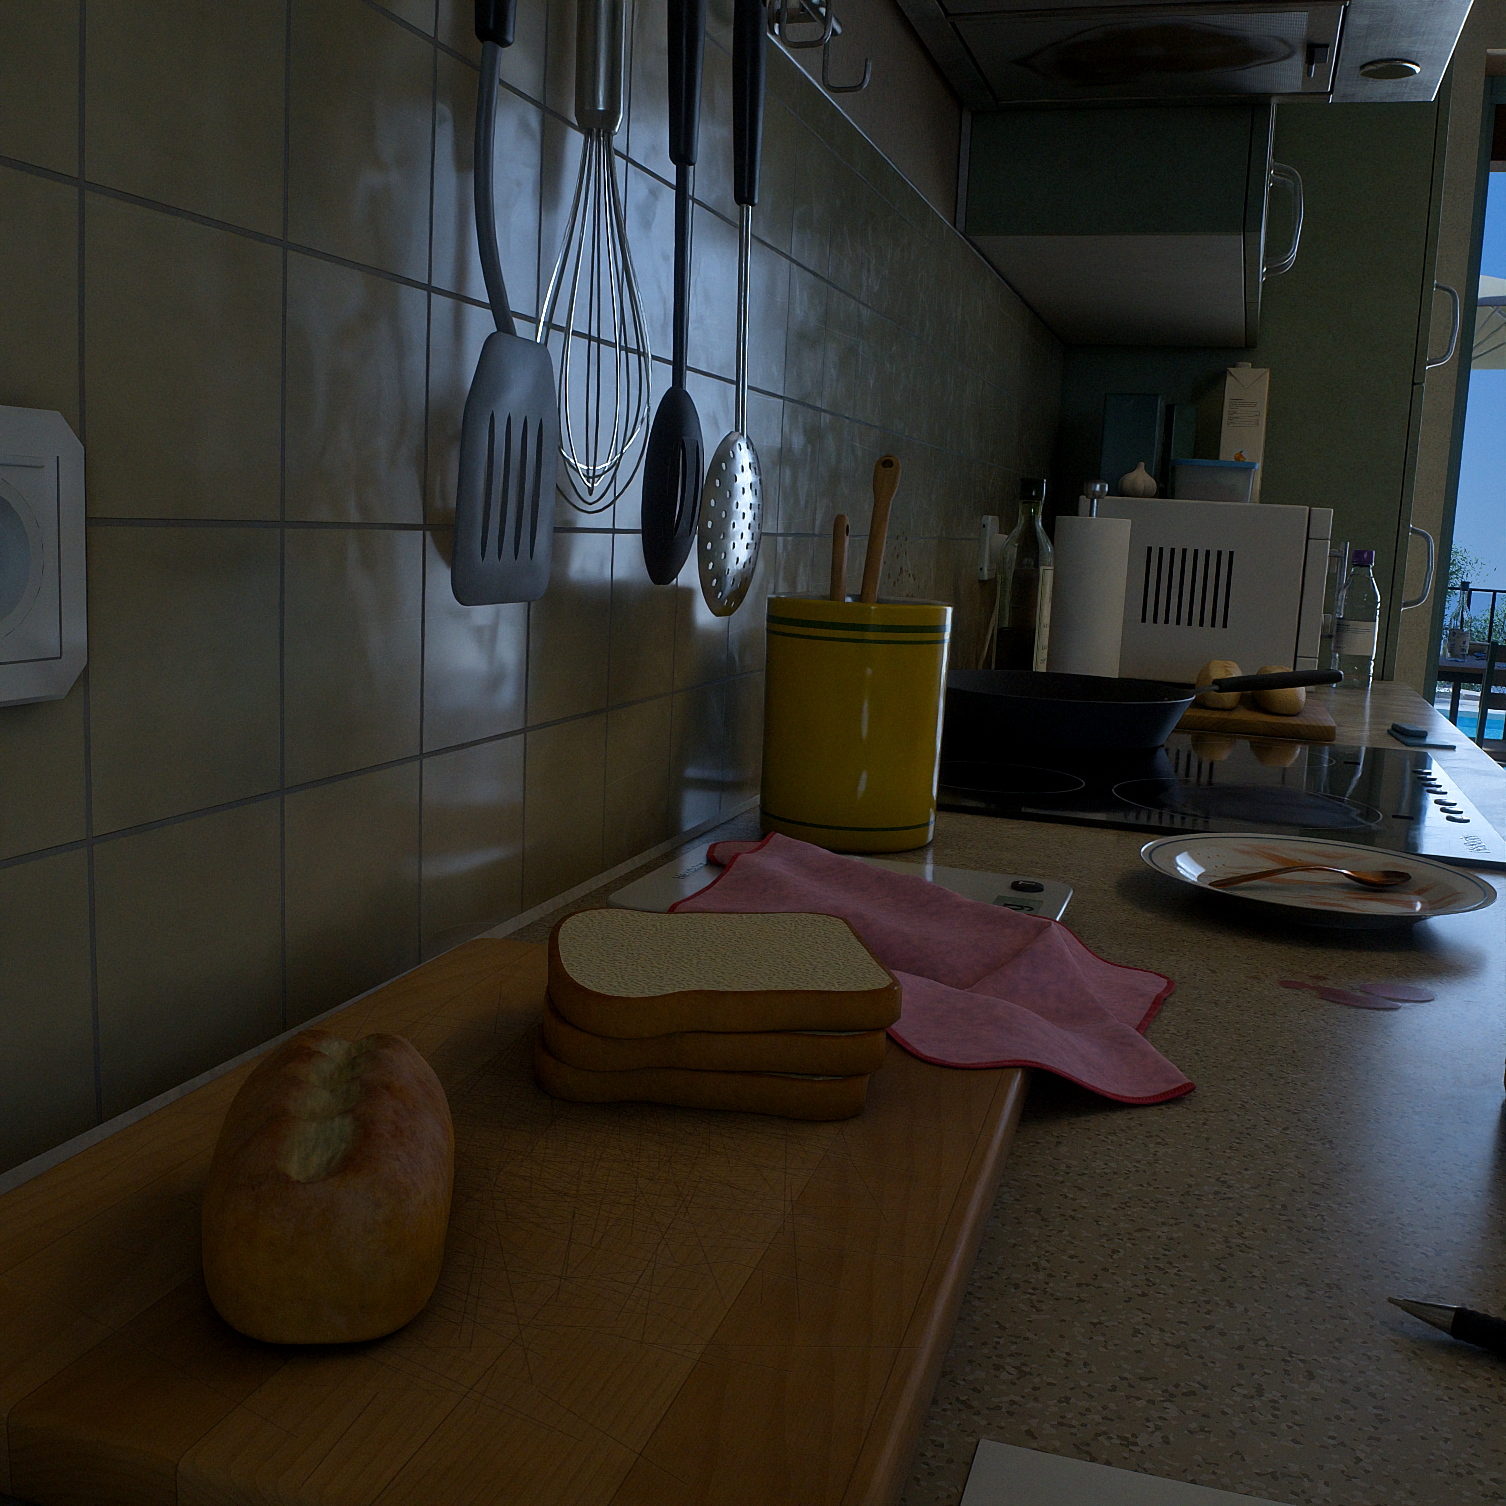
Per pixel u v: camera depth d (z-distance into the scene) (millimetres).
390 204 582
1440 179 2323
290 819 560
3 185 401
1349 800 1211
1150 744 1438
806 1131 459
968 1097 493
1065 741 1402
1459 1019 667
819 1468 292
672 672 925
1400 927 829
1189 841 951
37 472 412
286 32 509
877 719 936
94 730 457
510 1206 399
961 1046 538
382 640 609
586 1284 360
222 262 491
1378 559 2430
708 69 884
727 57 911
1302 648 2029
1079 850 996
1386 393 2392
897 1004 484
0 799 423
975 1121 473
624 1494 281
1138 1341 385
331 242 548
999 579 1760
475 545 536
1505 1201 477
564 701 780
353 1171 326
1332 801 1203
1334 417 2423
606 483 804
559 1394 313
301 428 542
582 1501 279
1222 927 812
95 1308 335
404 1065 380
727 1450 297
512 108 665
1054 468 2560
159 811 489
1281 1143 519
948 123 1566
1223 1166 498
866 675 930
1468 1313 387
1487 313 5690
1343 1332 393
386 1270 325
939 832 1034
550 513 590
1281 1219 460
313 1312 321
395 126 579
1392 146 2337
